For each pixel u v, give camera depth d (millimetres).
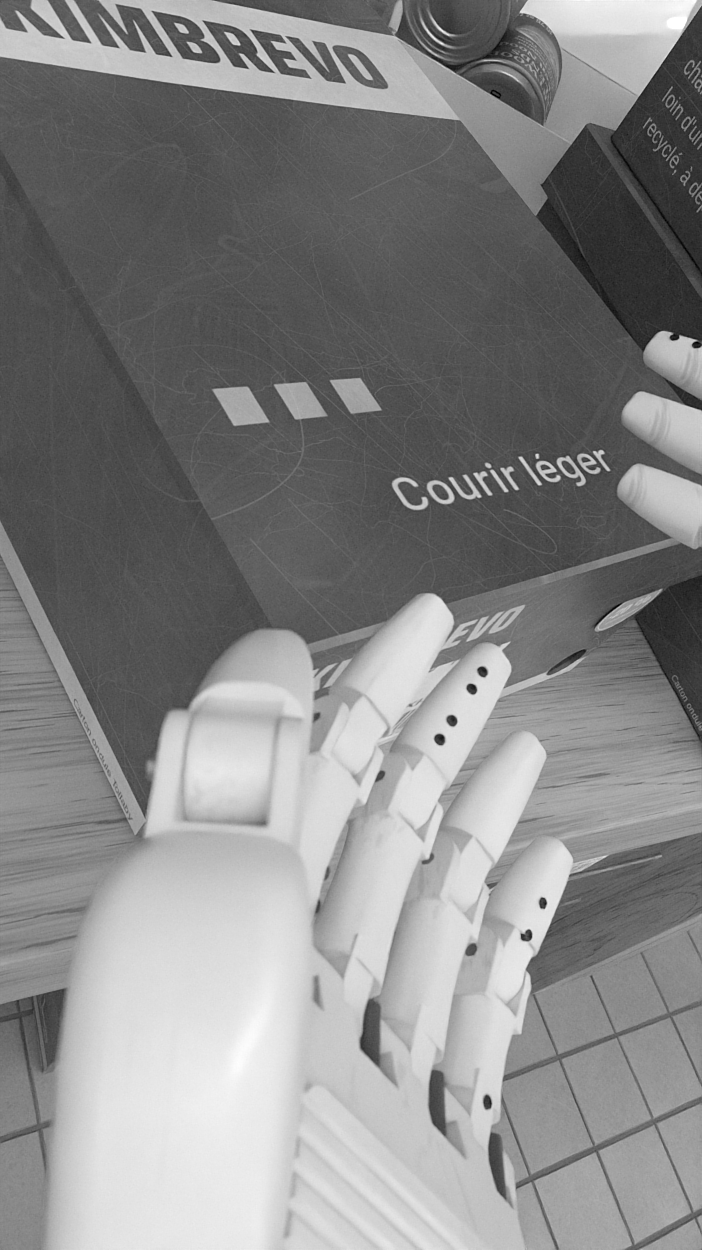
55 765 337
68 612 333
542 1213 1166
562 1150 1217
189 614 270
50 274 288
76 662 338
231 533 255
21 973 313
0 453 346
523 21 729
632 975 1408
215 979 76
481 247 401
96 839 329
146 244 306
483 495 312
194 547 261
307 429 292
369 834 178
